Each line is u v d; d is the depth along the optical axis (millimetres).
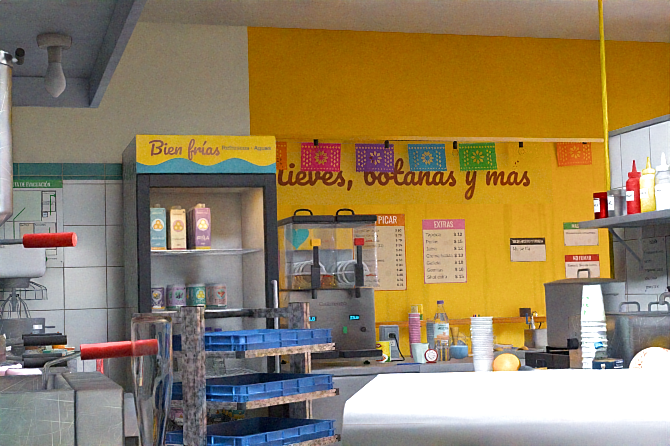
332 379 5063
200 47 5663
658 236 4010
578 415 1209
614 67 6311
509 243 7586
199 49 5661
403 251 7369
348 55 5878
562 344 3954
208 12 5439
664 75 6397
